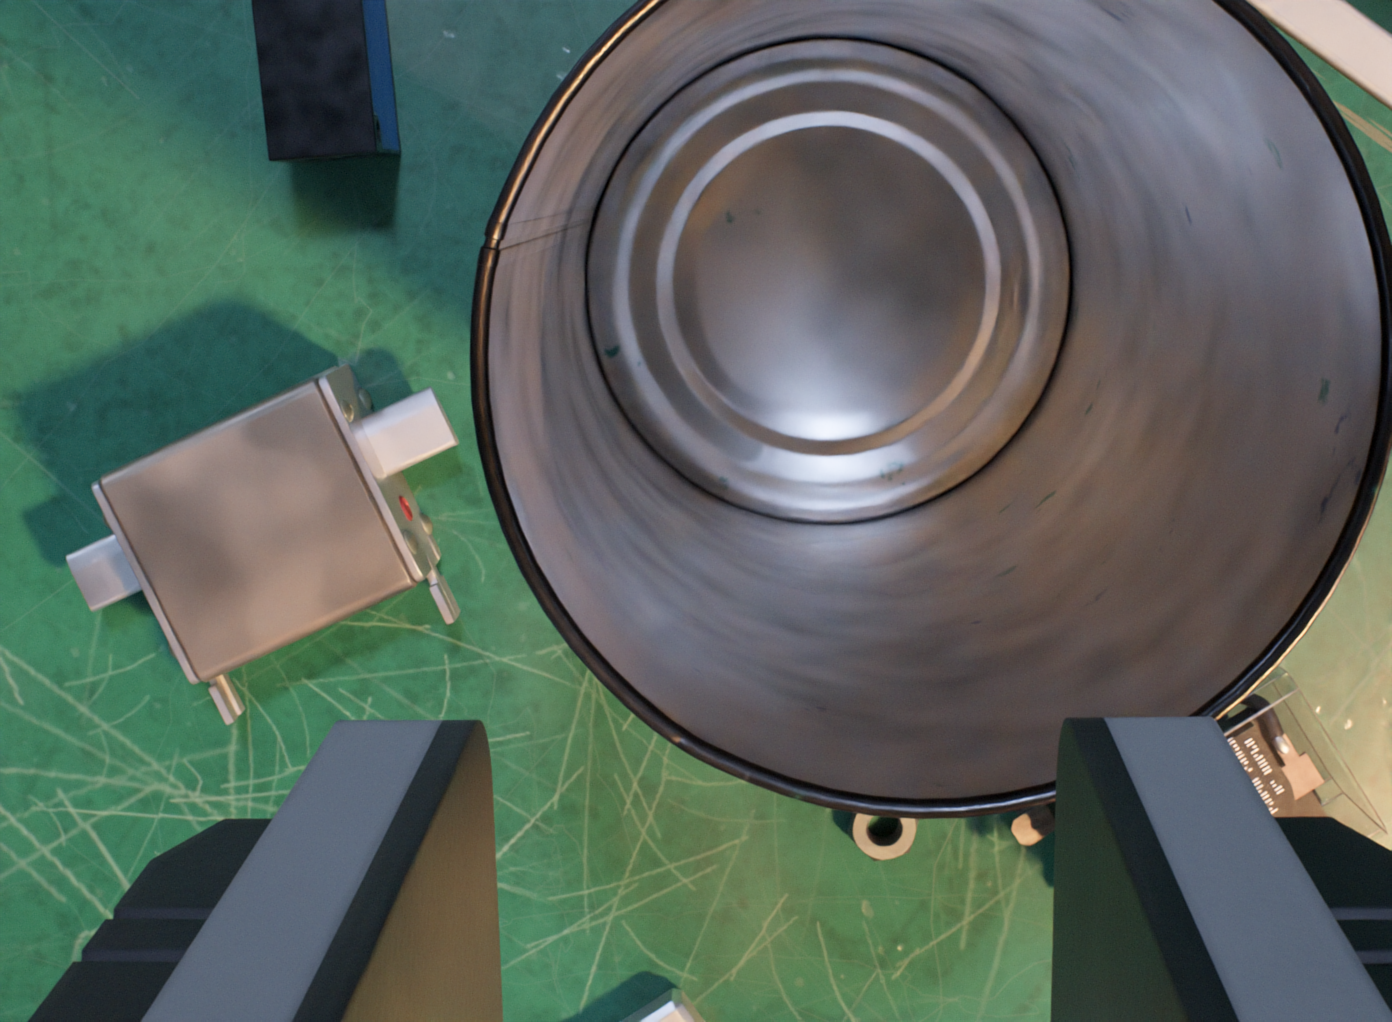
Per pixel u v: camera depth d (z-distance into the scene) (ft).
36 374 1.411
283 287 1.402
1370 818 1.380
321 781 0.299
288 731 1.447
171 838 1.459
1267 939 0.241
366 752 0.310
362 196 1.392
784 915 1.466
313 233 1.396
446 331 1.406
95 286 1.402
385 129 1.325
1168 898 0.253
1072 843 0.316
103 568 1.374
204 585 1.333
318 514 1.326
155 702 1.445
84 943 1.471
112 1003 0.260
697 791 1.452
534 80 1.381
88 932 1.470
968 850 1.458
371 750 0.311
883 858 1.437
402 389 1.412
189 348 1.408
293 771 1.452
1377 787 1.450
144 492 1.324
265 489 1.324
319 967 0.239
